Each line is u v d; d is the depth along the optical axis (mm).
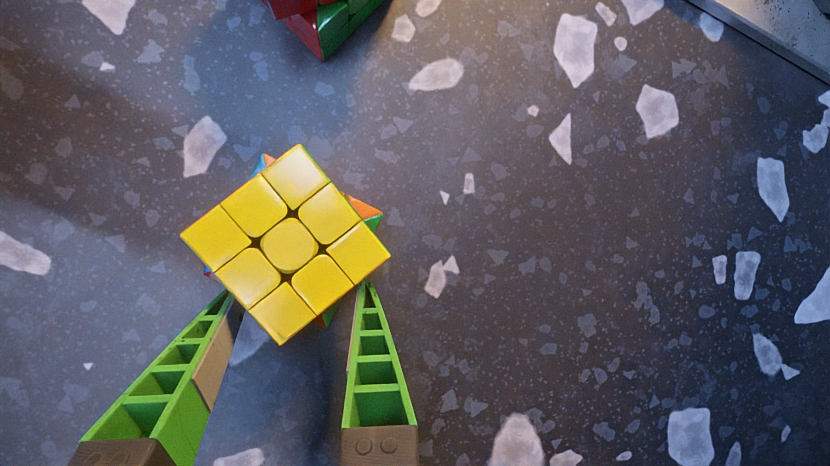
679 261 254
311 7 174
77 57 197
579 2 234
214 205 211
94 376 207
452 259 232
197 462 217
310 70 214
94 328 206
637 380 255
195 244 158
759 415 270
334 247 166
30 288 200
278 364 221
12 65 193
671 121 247
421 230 228
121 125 202
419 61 222
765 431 272
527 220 237
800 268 268
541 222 239
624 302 250
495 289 237
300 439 225
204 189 209
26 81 194
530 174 236
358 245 167
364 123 220
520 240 237
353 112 219
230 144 210
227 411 218
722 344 263
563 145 238
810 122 263
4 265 198
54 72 196
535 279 240
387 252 170
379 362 148
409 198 226
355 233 167
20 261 199
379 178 223
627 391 254
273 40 210
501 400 242
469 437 240
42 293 201
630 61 241
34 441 205
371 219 186
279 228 162
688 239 254
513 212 236
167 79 204
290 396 223
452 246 231
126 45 200
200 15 204
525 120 233
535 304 241
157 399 136
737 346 264
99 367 207
